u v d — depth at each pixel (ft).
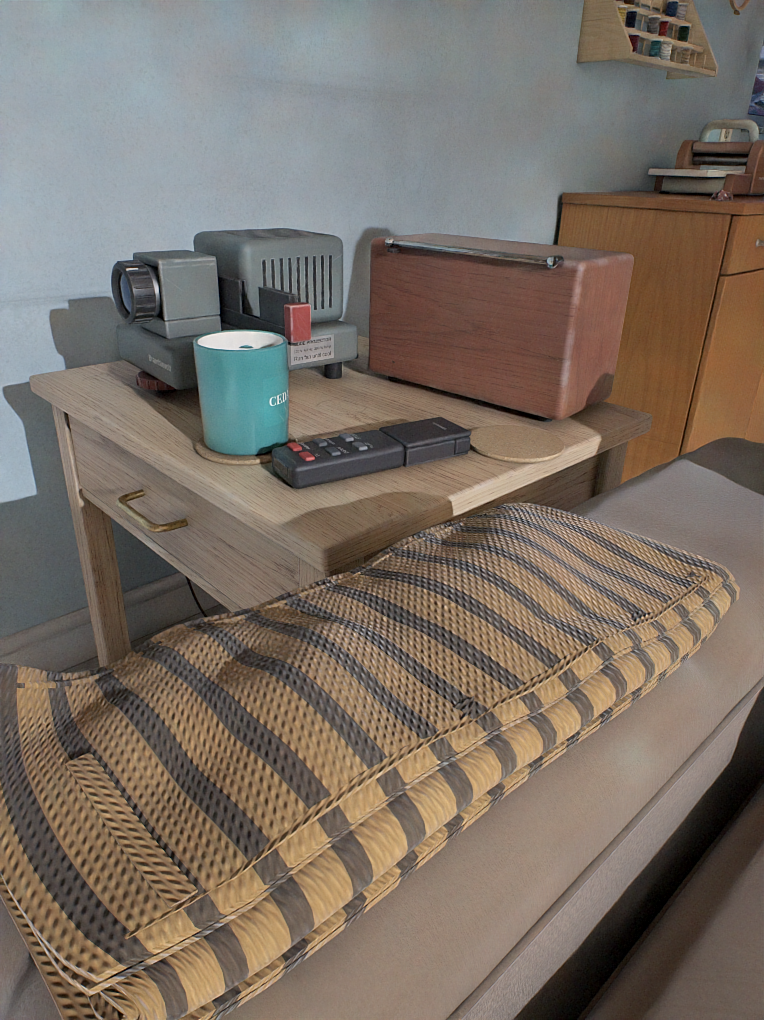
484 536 1.310
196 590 4.846
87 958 0.589
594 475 2.624
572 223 6.128
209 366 1.978
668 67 5.887
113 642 3.340
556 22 5.450
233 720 0.839
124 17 3.434
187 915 0.629
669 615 1.147
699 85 7.122
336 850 0.727
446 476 2.033
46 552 4.070
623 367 6.162
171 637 1.052
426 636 1.019
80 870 0.667
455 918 0.875
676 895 1.572
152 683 0.930
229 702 0.865
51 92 3.331
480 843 0.940
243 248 2.490
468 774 0.835
